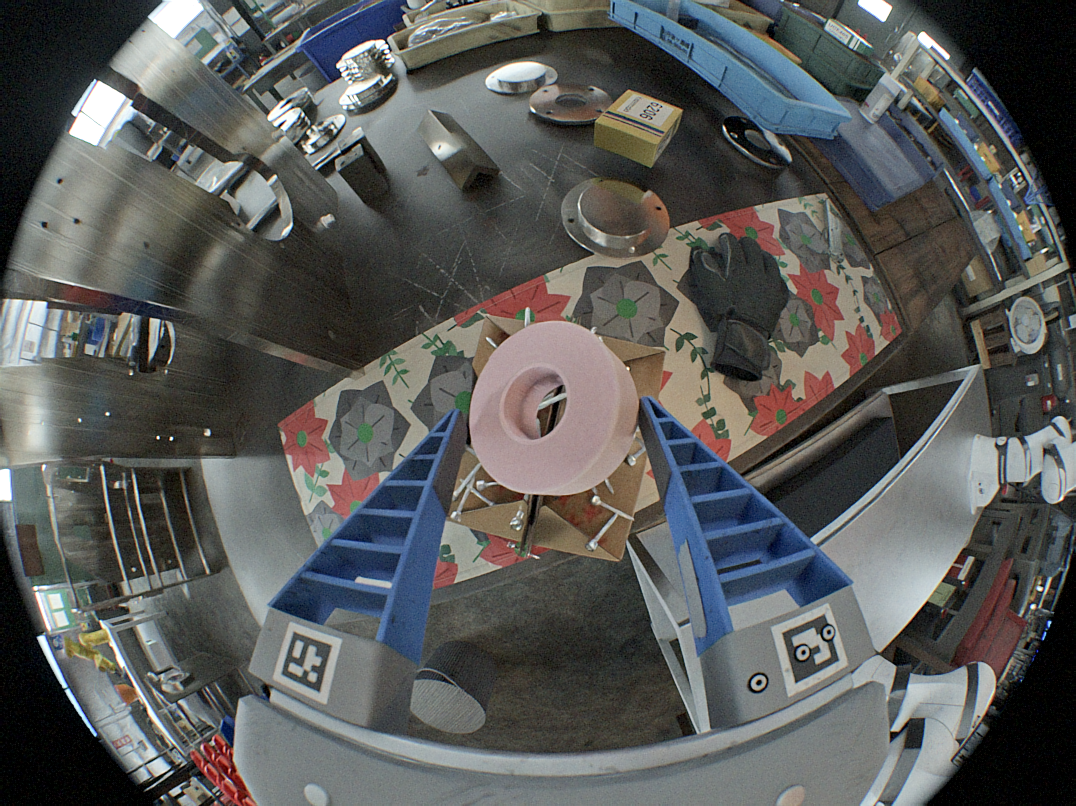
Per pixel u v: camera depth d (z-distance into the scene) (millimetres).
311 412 462
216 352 473
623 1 325
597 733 916
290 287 316
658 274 438
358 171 424
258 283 254
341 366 397
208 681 682
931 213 390
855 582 329
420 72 548
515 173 475
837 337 406
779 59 295
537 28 546
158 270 114
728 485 93
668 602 436
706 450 101
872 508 340
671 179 454
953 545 283
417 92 533
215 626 1096
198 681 641
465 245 467
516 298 450
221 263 195
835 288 412
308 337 336
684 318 430
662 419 118
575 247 453
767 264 375
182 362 368
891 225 408
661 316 433
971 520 274
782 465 837
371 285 475
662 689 922
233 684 1048
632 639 960
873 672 161
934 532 304
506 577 418
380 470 444
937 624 671
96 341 1396
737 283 365
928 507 316
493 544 422
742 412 412
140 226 83
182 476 1121
